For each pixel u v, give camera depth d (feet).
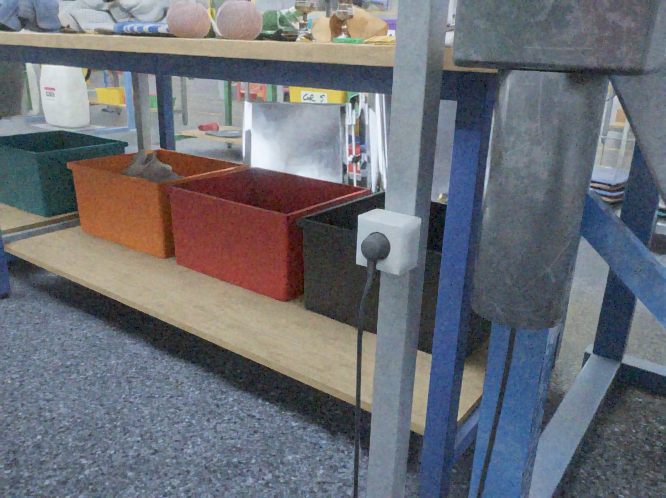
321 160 9.347
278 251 5.222
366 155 8.865
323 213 5.185
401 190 2.688
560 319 2.302
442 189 7.821
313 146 9.387
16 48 5.077
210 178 6.331
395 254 2.588
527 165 2.066
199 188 6.232
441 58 2.554
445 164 7.915
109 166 7.252
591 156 2.095
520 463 2.838
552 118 1.988
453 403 3.373
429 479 3.567
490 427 2.886
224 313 5.122
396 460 3.164
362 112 9.252
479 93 2.775
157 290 5.541
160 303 5.273
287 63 3.396
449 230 3.054
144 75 8.111
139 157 6.540
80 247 6.592
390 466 3.170
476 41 2.067
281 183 6.712
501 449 2.881
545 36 1.929
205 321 4.966
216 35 6.083
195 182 6.170
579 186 2.094
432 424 3.446
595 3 1.819
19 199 7.861
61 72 18.170
